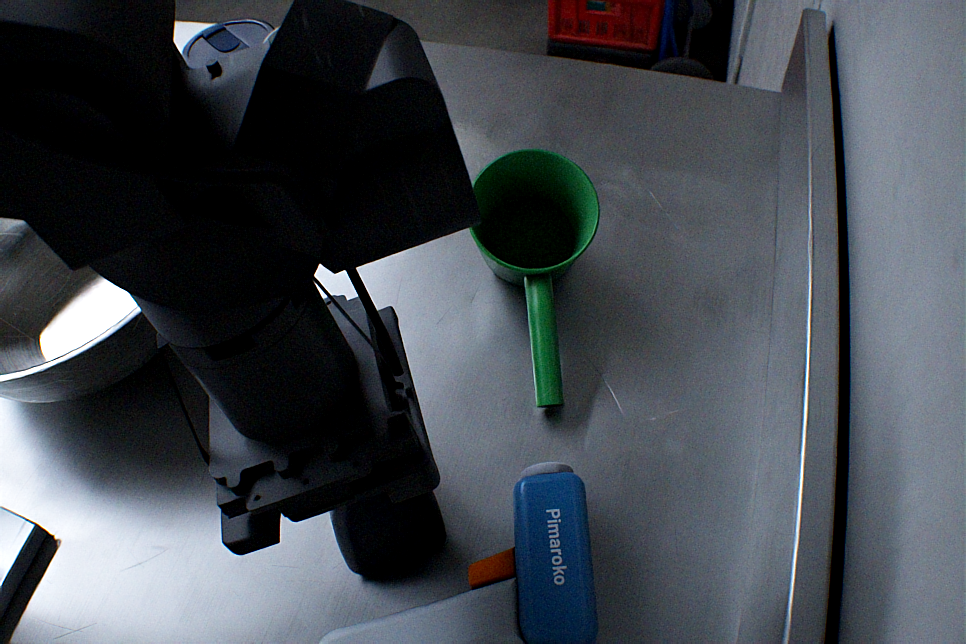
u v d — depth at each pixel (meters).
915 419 0.271
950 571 0.209
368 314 0.282
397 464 0.274
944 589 0.210
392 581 0.403
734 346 0.484
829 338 0.377
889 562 0.261
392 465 0.274
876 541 0.281
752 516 0.412
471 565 0.381
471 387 0.477
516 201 0.539
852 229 0.423
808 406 0.354
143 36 0.161
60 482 0.449
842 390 0.380
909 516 0.254
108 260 0.209
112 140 0.157
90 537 0.425
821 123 0.483
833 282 0.399
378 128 0.203
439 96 0.200
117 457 0.458
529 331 0.467
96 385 0.438
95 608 0.397
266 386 0.252
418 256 0.548
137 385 0.492
